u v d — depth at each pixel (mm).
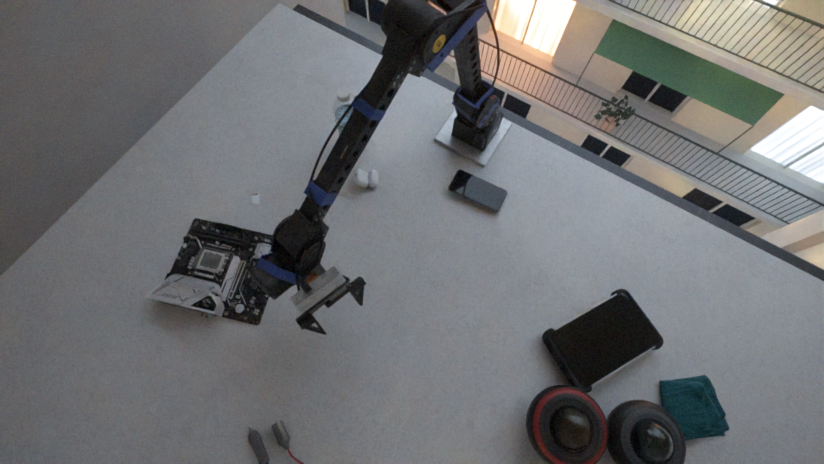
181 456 840
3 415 865
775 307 951
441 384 890
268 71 1183
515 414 869
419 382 891
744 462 840
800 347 920
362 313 942
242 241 994
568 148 1101
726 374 899
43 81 1136
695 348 918
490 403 877
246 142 1100
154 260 984
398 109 1139
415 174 1068
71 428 857
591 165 1080
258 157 1084
